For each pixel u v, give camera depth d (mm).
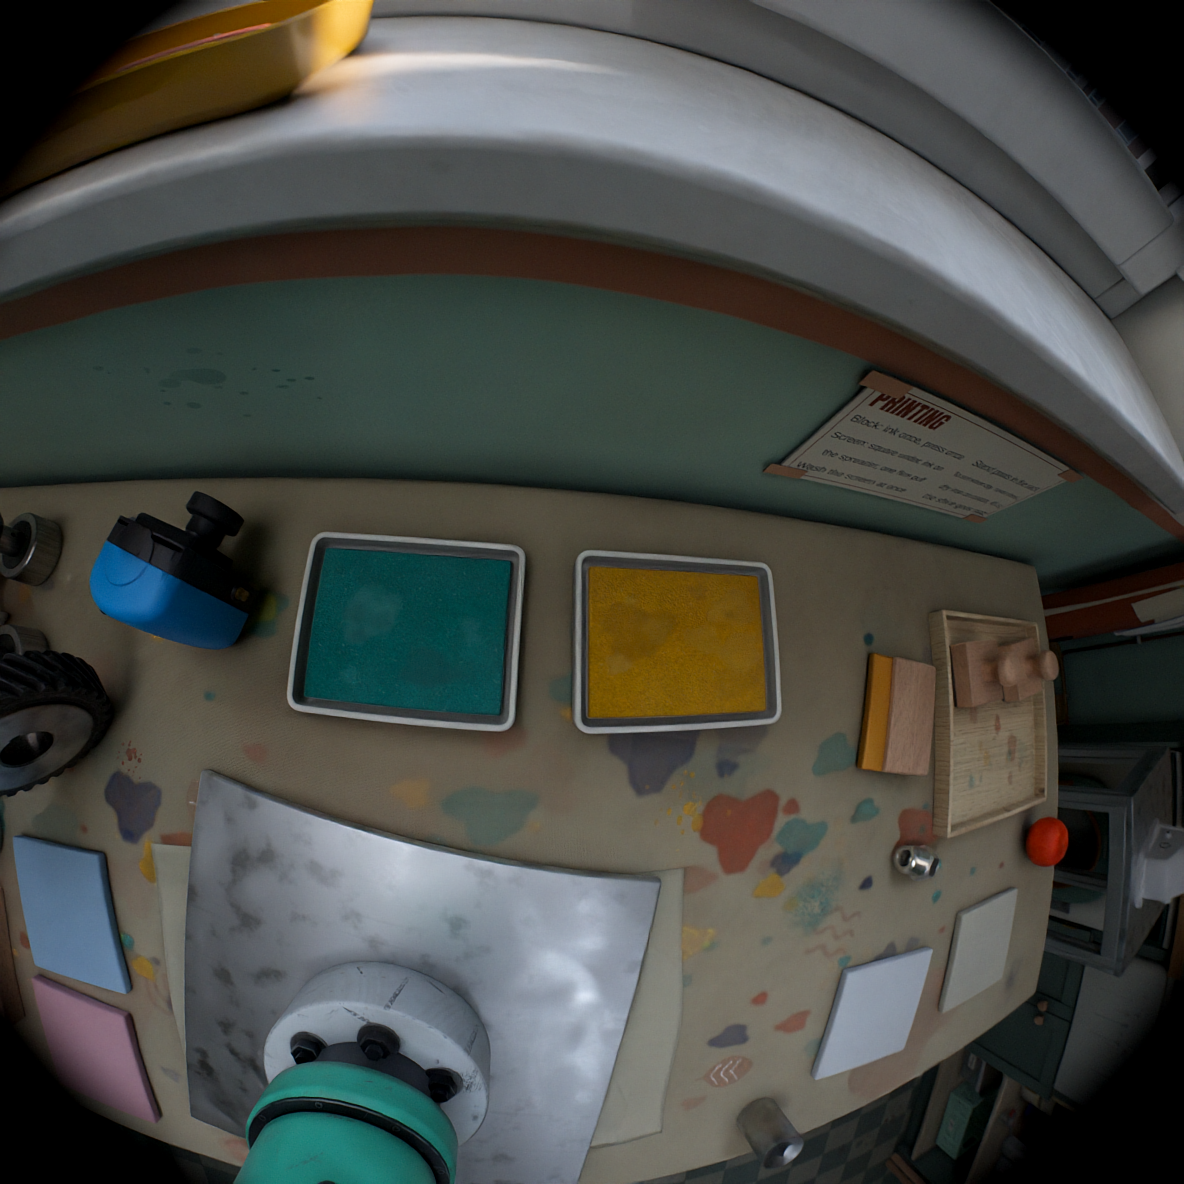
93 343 125
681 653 282
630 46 116
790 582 326
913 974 250
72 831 177
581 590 275
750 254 103
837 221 87
